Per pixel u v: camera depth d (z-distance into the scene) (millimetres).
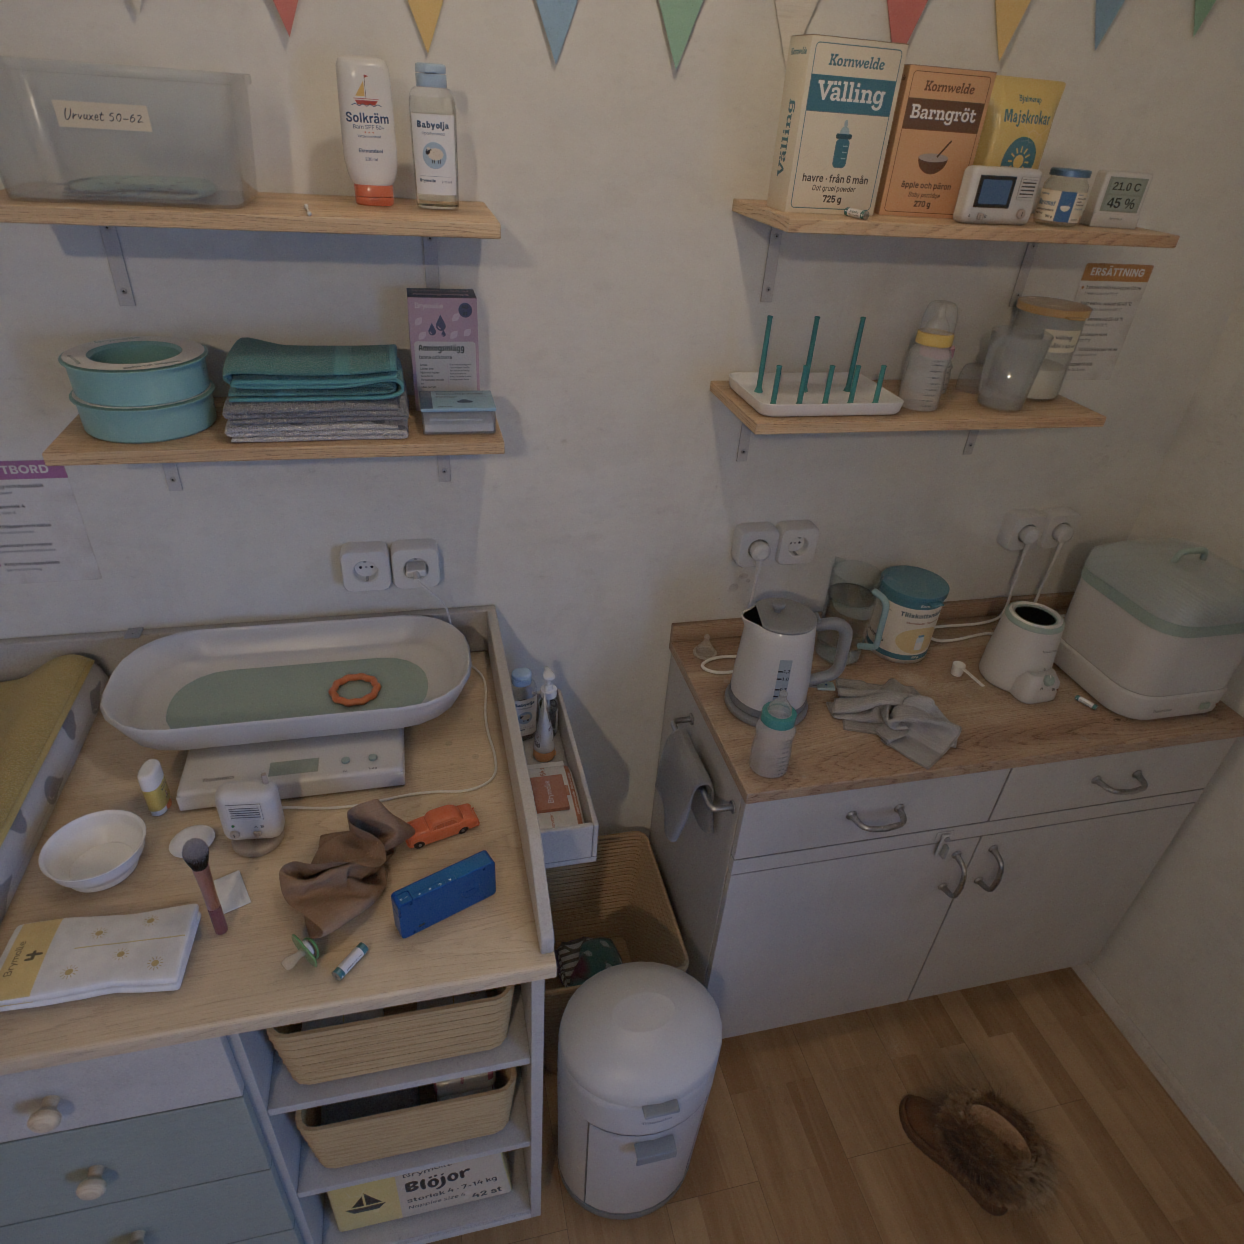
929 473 1612
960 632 1781
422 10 1023
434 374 1201
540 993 1093
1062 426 1354
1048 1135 1747
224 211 924
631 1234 1546
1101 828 1661
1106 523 1800
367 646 1454
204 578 1378
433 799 1238
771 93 1174
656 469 1465
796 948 1640
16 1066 885
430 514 1410
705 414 1428
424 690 1379
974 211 1133
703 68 1137
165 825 1162
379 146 1009
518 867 1141
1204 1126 1755
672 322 1324
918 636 1627
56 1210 1081
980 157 1196
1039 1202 1504
